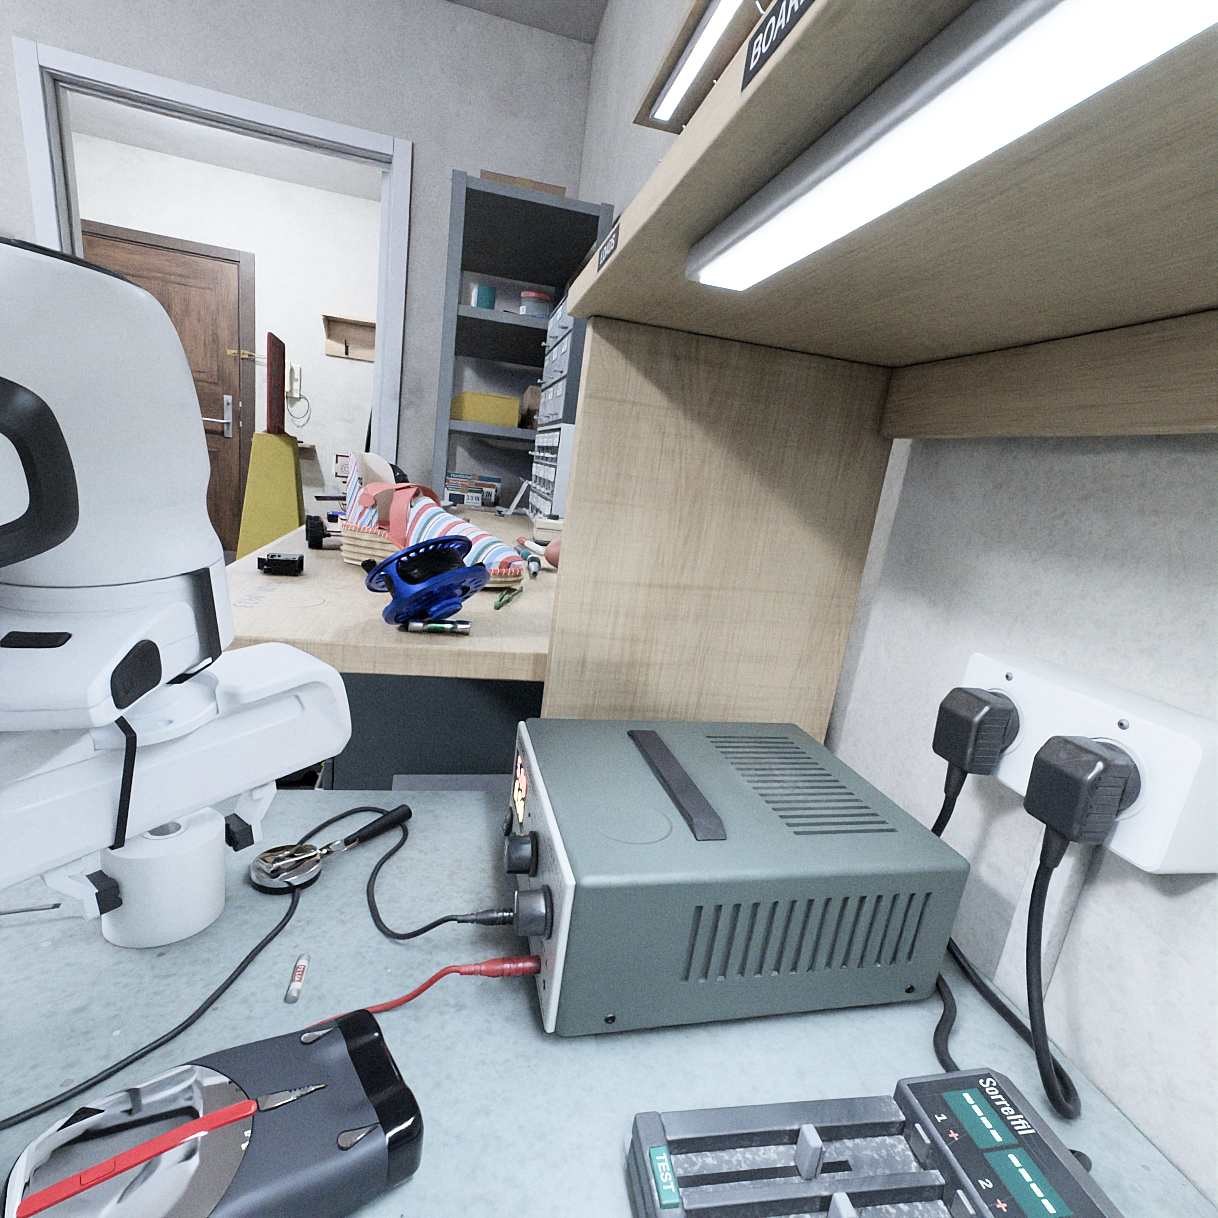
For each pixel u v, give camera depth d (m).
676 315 0.444
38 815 0.309
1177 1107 0.338
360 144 2.324
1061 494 0.422
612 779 0.412
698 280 0.309
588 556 0.520
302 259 4.261
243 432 4.435
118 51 2.151
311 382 4.454
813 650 0.585
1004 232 0.249
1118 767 0.314
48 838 0.314
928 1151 0.279
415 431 2.617
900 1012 0.386
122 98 2.217
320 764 1.954
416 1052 0.323
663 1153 0.260
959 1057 0.360
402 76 2.311
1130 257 0.261
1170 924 0.344
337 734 0.419
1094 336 0.363
